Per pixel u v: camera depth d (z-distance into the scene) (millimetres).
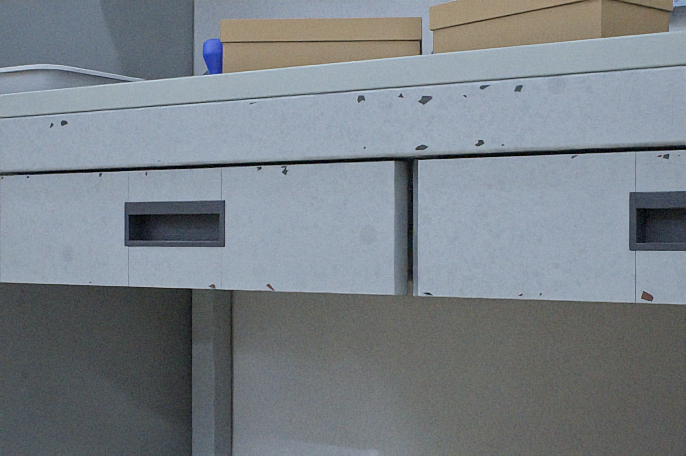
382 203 853
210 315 1577
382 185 853
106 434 1498
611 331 1321
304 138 883
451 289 822
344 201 870
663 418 1289
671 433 1284
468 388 1417
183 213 953
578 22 832
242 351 1603
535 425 1370
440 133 820
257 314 1589
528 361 1375
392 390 1475
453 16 927
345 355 1512
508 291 799
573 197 774
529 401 1374
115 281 994
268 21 1004
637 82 744
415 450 1456
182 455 1625
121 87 983
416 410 1456
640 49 743
